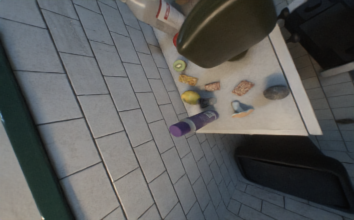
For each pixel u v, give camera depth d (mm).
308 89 693
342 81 598
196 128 259
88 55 279
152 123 351
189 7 326
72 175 203
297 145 536
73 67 250
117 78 314
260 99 268
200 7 122
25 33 213
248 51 257
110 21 350
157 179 311
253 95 276
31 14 227
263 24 138
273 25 150
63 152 203
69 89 235
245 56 264
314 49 538
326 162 375
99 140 245
